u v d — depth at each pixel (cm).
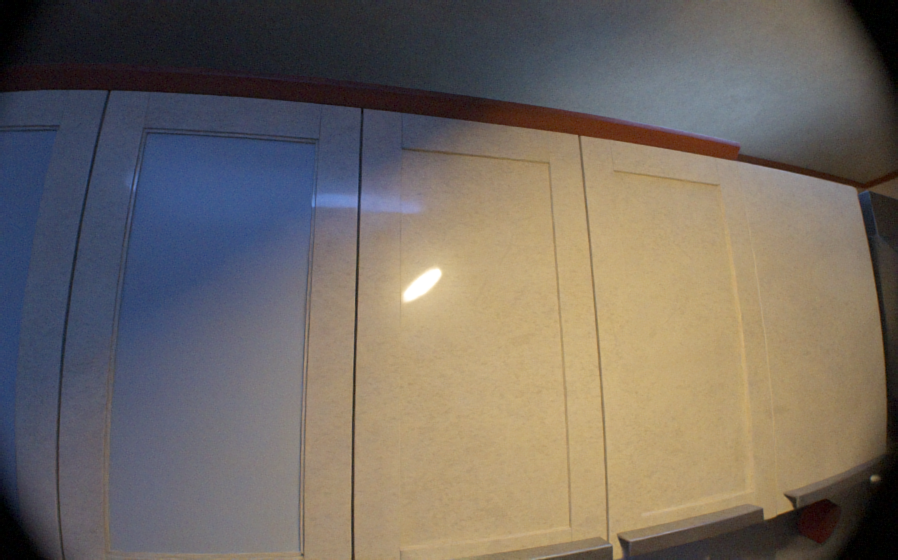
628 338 67.8
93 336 50.1
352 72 94.1
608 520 61.1
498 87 100.4
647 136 76.8
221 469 51.4
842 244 86.9
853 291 84.9
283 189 60.6
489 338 63.2
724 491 67.4
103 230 52.9
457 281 63.9
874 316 85.6
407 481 56.4
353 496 55.6
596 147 74.1
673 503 64.8
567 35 82.9
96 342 50.1
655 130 76.4
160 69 57.4
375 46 86.0
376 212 62.3
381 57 89.5
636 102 105.6
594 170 73.0
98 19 71.6
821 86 92.8
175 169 57.5
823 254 84.3
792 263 81.0
